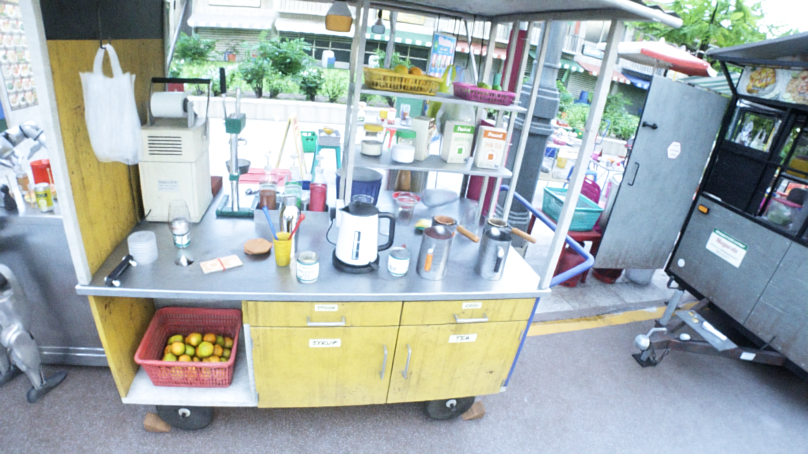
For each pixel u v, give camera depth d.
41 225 1.393
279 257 1.376
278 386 1.440
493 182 1.976
